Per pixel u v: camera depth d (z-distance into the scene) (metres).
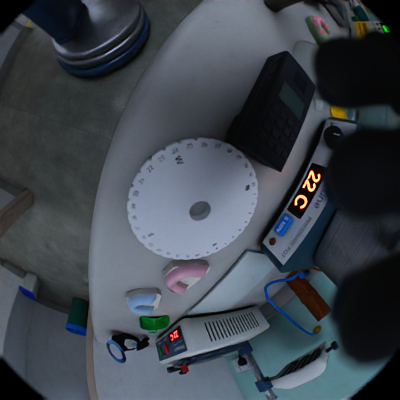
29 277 0.882
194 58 0.100
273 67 0.096
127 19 0.328
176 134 0.129
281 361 0.265
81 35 0.288
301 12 0.071
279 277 0.361
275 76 0.094
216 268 0.232
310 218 0.155
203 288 0.252
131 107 0.109
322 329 0.235
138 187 0.129
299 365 0.161
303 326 0.297
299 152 0.181
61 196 0.848
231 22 0.084
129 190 0.138
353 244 0.110
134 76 0.696
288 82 0.096
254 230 0.217
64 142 0.717
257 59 0.111
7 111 0.368
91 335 0.332
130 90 0.732
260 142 0.115
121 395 0.140
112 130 0.807
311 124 0.167
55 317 1.067
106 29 0.325
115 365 0.265
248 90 0.126
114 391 0.146
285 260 0.166
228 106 0.129
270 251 0.193
